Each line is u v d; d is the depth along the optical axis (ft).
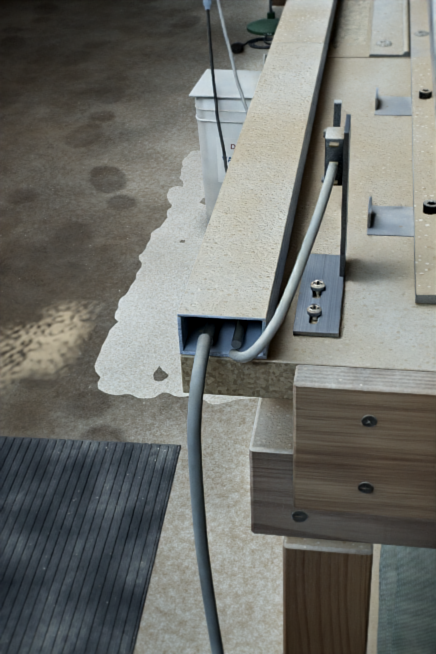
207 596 1.784
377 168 2.288
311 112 2.441
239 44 11.256
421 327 1.730
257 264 1.767
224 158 6.879
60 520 5.088
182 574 4.769
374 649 3.280
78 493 5.252
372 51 2.959
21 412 5.884
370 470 1.683
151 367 6.213
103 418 5.804
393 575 3.519
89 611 4.590
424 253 1.896
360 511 1.737
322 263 1.909
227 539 4.950
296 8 3.102
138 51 11.511
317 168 2.301
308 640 2.147
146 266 7.285
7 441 5.648
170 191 8.334
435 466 1.656
